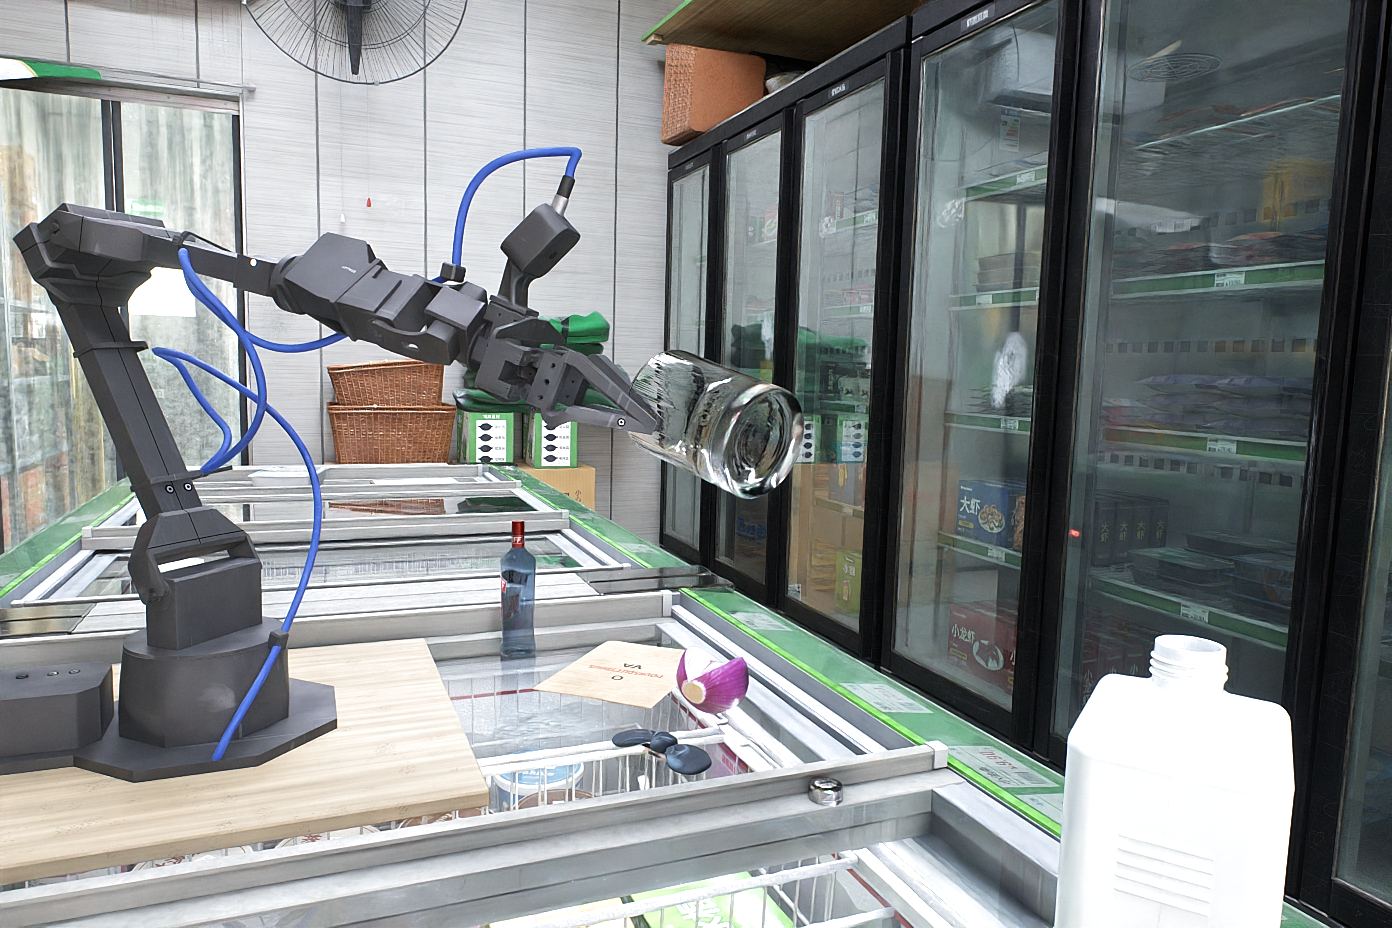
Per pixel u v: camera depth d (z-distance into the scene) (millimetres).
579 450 4176
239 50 3493
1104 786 330
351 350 3762
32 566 1300
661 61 4121
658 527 4366
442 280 720
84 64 3274
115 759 706
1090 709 357
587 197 4062
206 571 766
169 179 7213
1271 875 306
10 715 703
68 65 3257
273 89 3551
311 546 809
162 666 727
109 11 3325
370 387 3467
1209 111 1800
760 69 3713
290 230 3628
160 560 753
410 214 3790
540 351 635
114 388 776
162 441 795
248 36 3500
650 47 4095
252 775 705
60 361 5546
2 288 4501
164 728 727
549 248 654
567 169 661
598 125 4045
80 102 6585
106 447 7313
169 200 7229
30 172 5176
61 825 623
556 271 4046
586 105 4016
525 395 639
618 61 4054
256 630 801
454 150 3828
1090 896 335
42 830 616
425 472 2589
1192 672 342
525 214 3969
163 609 739
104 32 3326
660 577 1318
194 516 783
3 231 4488
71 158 6957
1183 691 344
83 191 7009
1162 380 1920
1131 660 2175
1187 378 1870
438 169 3813
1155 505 2204
